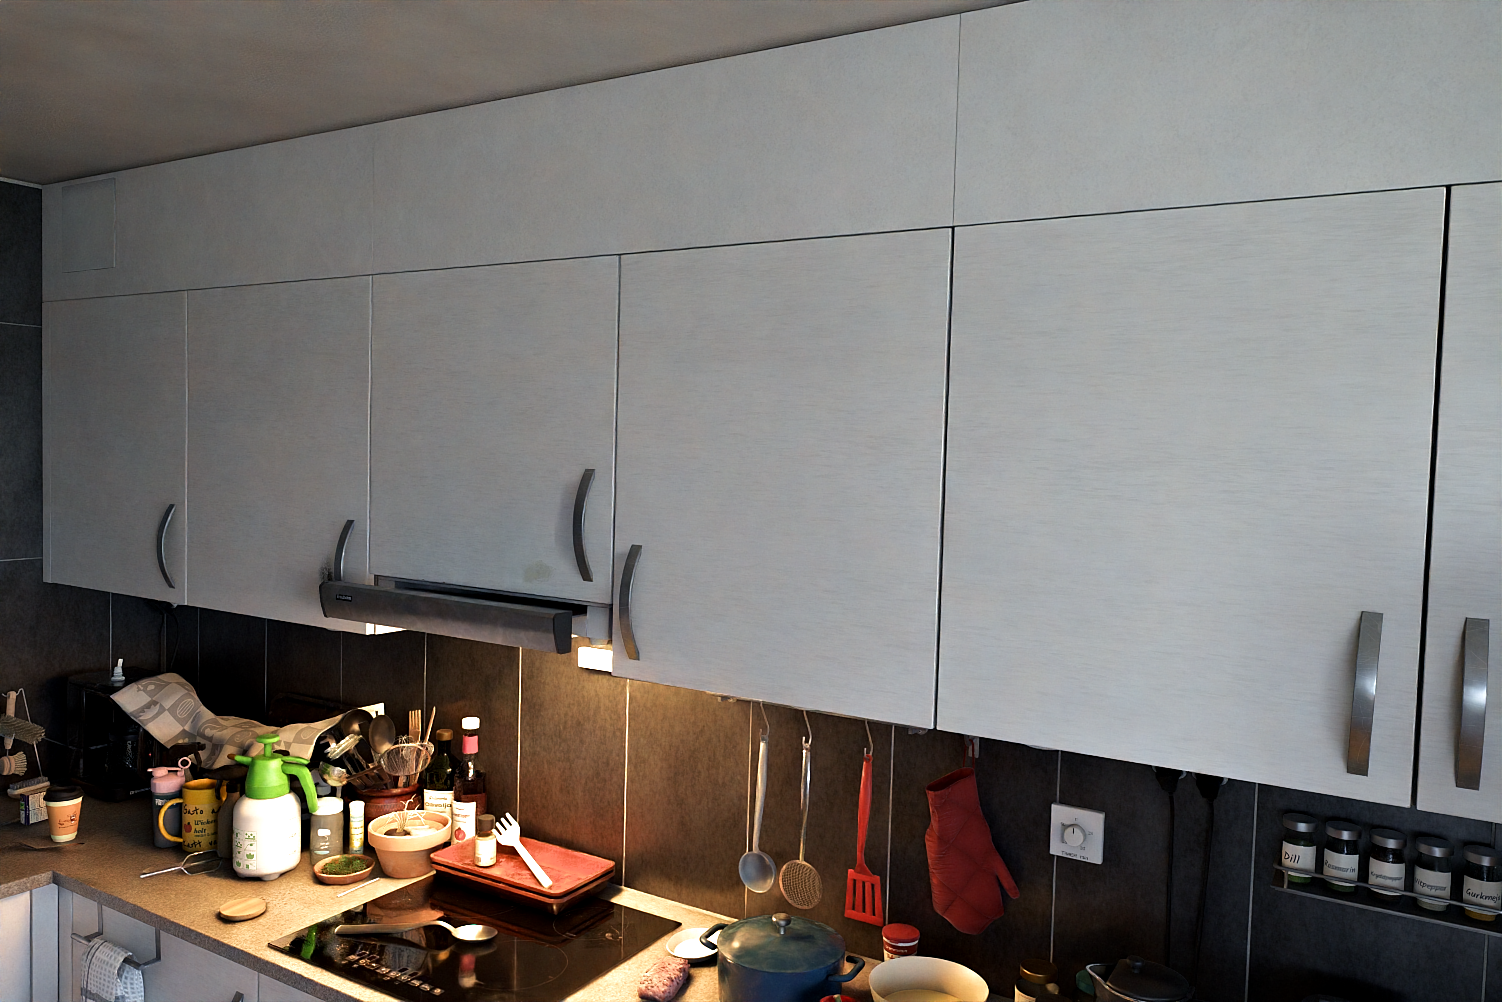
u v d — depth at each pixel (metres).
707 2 1.555
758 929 1.898
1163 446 1.437
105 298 2.711
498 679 2.519
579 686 2.395
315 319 2.305
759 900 2.171
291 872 2.386
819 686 1.710
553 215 1.965
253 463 2.425
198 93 2.041
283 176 2.349
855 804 2.057
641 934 2.119
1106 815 1.818
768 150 1.734
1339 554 1.336
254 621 2.979
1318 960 1.661
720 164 1.781
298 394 2.340
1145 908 1.790
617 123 1.886
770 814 2.153
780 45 1.715
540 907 2.202
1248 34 1.374
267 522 2.406
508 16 1.627
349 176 2.241
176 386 2.567
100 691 2.793
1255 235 1.374
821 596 1.704
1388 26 1.296
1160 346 1.436
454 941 2.068
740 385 1.770
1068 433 1.501
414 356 2.155
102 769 2.893
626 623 1.864
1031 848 1.885
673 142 1.827
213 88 2.009
